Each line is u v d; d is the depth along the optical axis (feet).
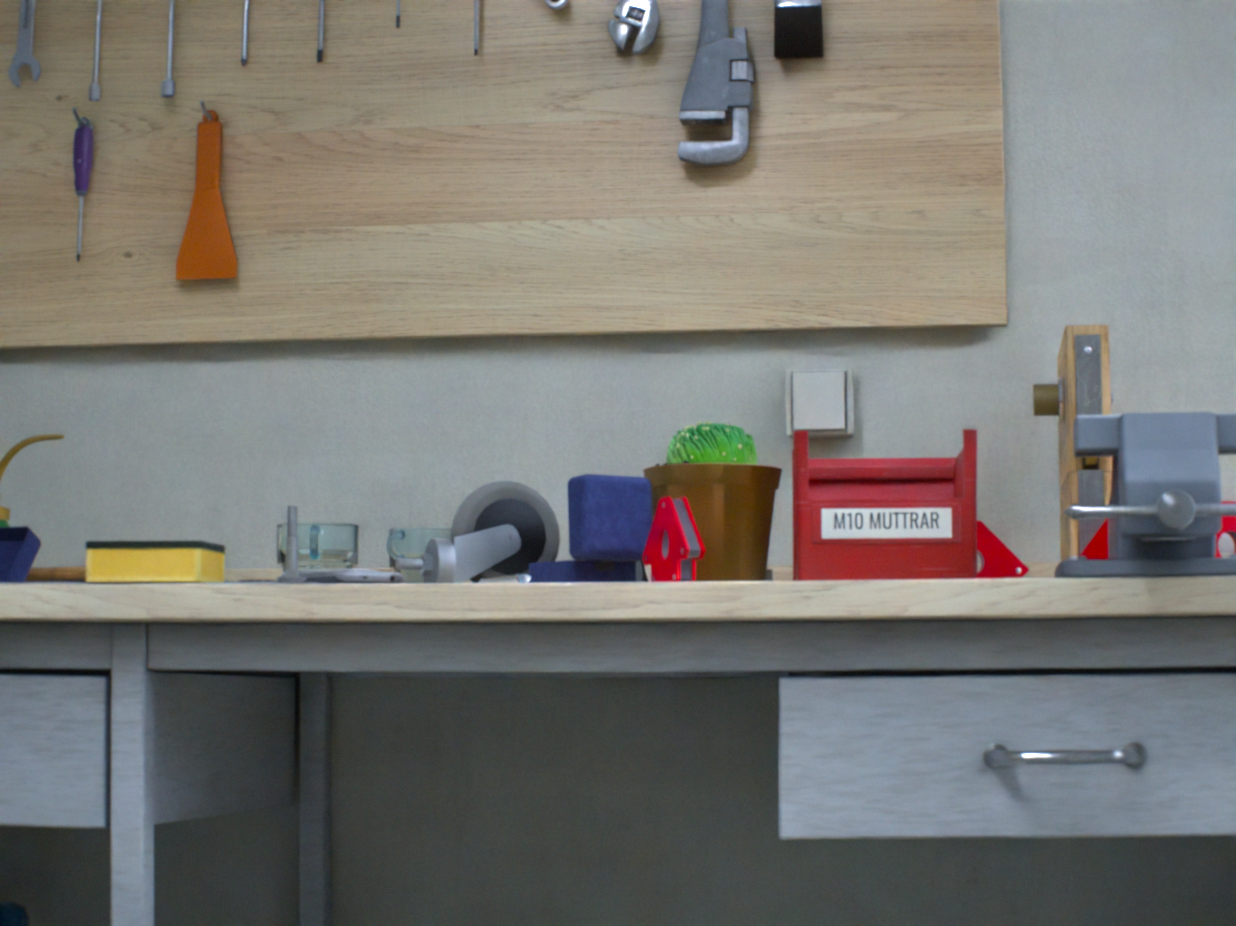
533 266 8.633
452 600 6.374
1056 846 8.261
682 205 8.581
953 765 6.316
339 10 8.838
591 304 8.589
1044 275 8.474
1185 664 6.252
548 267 8.625
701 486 6.726
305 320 8.730
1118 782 6.250
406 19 8.798
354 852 8.600
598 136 8.650
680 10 8.657
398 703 8.635
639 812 8.474
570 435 8.650
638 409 8.626
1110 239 8.455
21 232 8.923
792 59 8.581
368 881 8.582
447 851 8.554
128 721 6.616
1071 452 7.488
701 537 6.727
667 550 6.537
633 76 8.656
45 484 8.908
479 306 8.645
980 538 7.343
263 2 8.884
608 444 8.627
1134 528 5.992
